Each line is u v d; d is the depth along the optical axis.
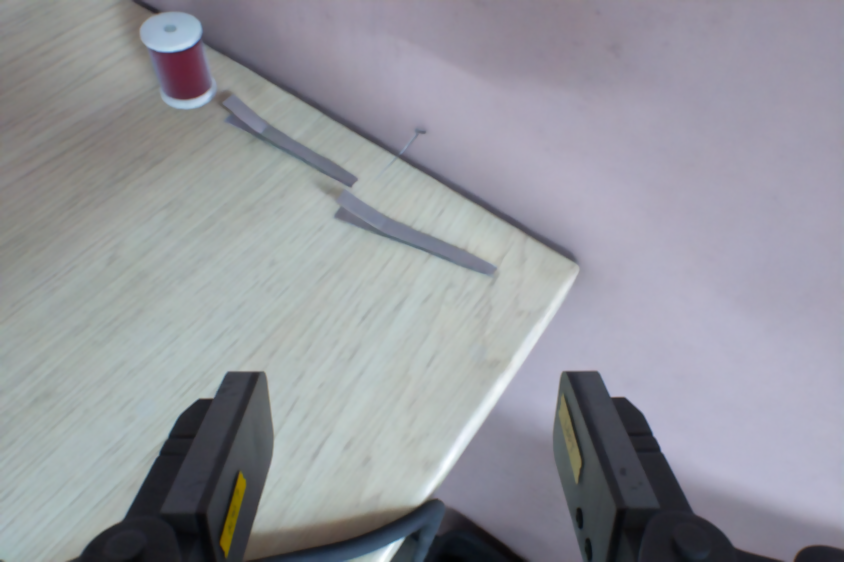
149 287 0.289
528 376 0.450
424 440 0.262
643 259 0.302
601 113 0.259
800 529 0.376
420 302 0.300
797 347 0.281
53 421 0.250
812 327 0.268
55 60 0.370
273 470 0.248
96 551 0.078
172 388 0.263
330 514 0.241
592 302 0.348
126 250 0.299
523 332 0.296
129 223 0.309
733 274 0.274
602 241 0.310
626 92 0.245
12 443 0.244
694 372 0.336
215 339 0.278
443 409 0.270
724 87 0.220
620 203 0.286
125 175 0.325
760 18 0.197
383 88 0.330
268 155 0.343
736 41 0.207
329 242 0.314
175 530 0.087
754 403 0.324
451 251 0.315
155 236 0.306
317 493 0.245
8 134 0.333
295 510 0.241
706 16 0.207
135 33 0.391
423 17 0.281
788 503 0.365
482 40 0.270
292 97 0.372
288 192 0.330
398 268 0.309
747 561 0.085
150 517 0.083
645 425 0.110
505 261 0.319
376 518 0.242
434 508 0.249
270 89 0.374
